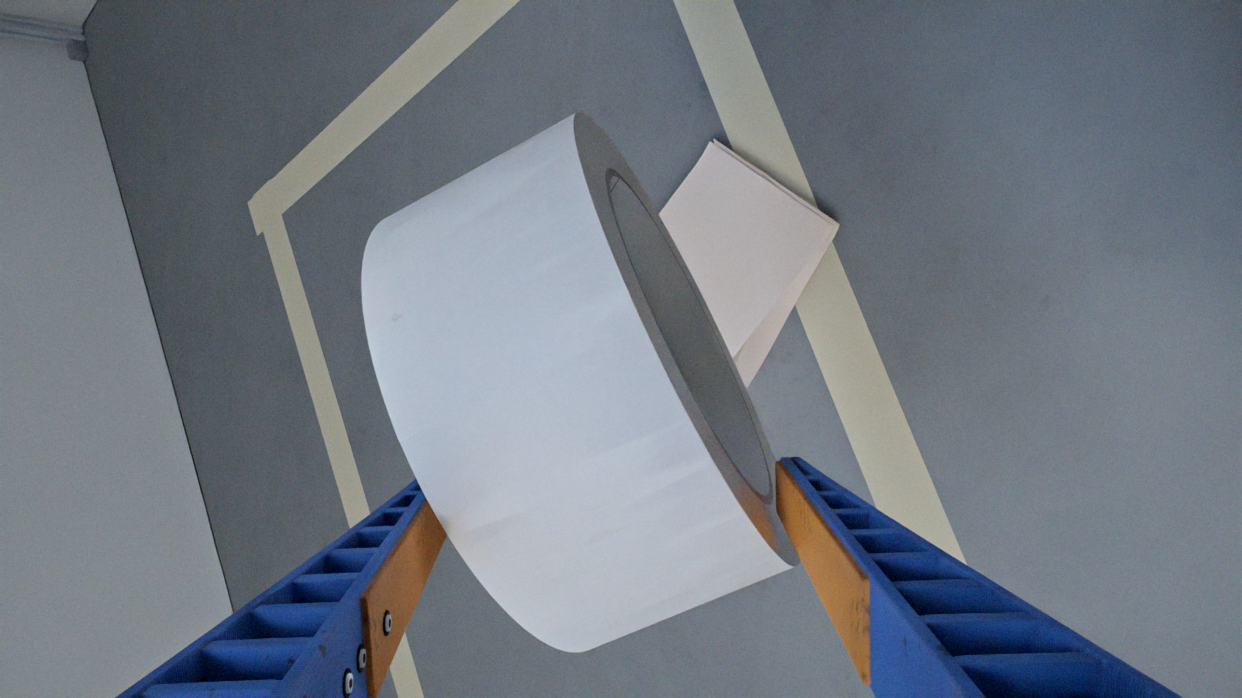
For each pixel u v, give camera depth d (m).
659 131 0.635
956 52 0.507
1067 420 0.487
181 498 1.068
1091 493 0.483
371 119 0.832
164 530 1.042
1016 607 0.112
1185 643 0.462
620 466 0.157
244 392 1.009
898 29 0.526
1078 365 0.481
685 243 0.584
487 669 0.793
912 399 0.538
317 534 0.942
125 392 1.068
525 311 0.159
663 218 0.595
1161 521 0.464
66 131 1.136
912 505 0.543
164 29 1.052
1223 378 0.443
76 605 0.954
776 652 0.610
